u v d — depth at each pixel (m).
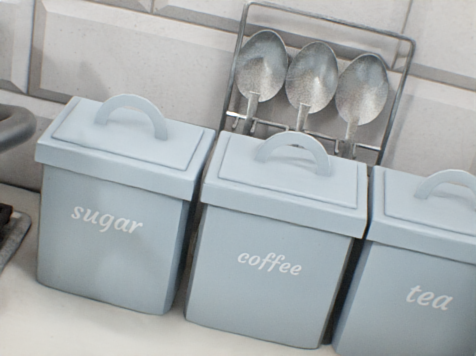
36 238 0.714
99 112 0.620
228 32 0.682
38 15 0.695
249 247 0.615
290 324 0.645
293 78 0.676
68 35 0.695
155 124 0.617
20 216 0.723
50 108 0.736
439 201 0.621
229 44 0.681
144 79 0.705
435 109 0.679
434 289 0.612
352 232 0.594
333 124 0.700
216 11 0.667
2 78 0.725
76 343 0.615
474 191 0.610
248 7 0.649
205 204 0.611
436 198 0.624
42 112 0.737
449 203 0.621
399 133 0.695
